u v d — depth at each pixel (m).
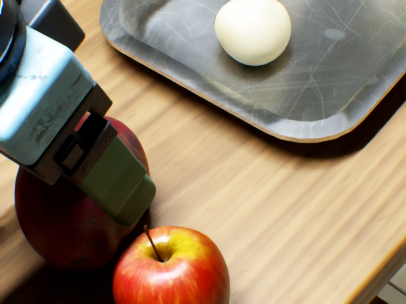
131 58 0.646
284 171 0.579
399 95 0.615
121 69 0.640
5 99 0.399
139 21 0.663
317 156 0.585
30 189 0.505
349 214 0.557
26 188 0.507
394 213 0.556
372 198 0.563
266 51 0.612
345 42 0.646
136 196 0.494
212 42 0.651
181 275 0.463
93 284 0.534
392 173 0.575
